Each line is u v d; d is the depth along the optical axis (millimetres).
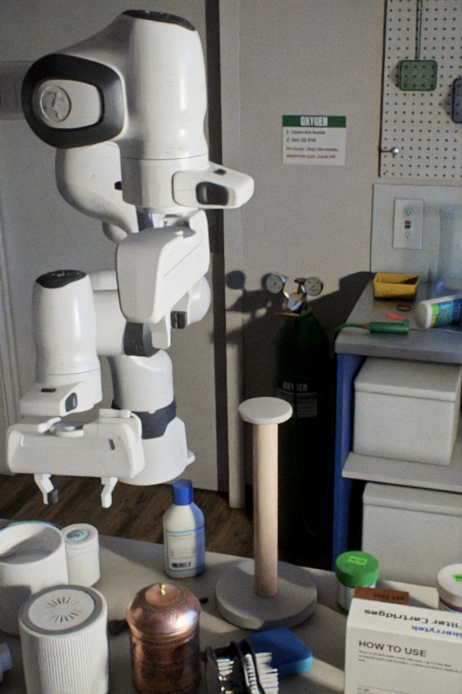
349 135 2762
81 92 850
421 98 2647
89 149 1335
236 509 3325
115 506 3362
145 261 851
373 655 1004
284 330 2832
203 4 2836
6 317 3419
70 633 1096
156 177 872
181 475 3462
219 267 3123
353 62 2687
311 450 2919
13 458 1280
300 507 2904
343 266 2909
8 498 3432
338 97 2734
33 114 874
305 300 2740
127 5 2909
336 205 2848
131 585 1379
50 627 1107
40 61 867
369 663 1009
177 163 870
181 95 851
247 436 3227
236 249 2985
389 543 2665
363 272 2896
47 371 1213
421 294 2720
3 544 1317
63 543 1280
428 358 2298
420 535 2627
